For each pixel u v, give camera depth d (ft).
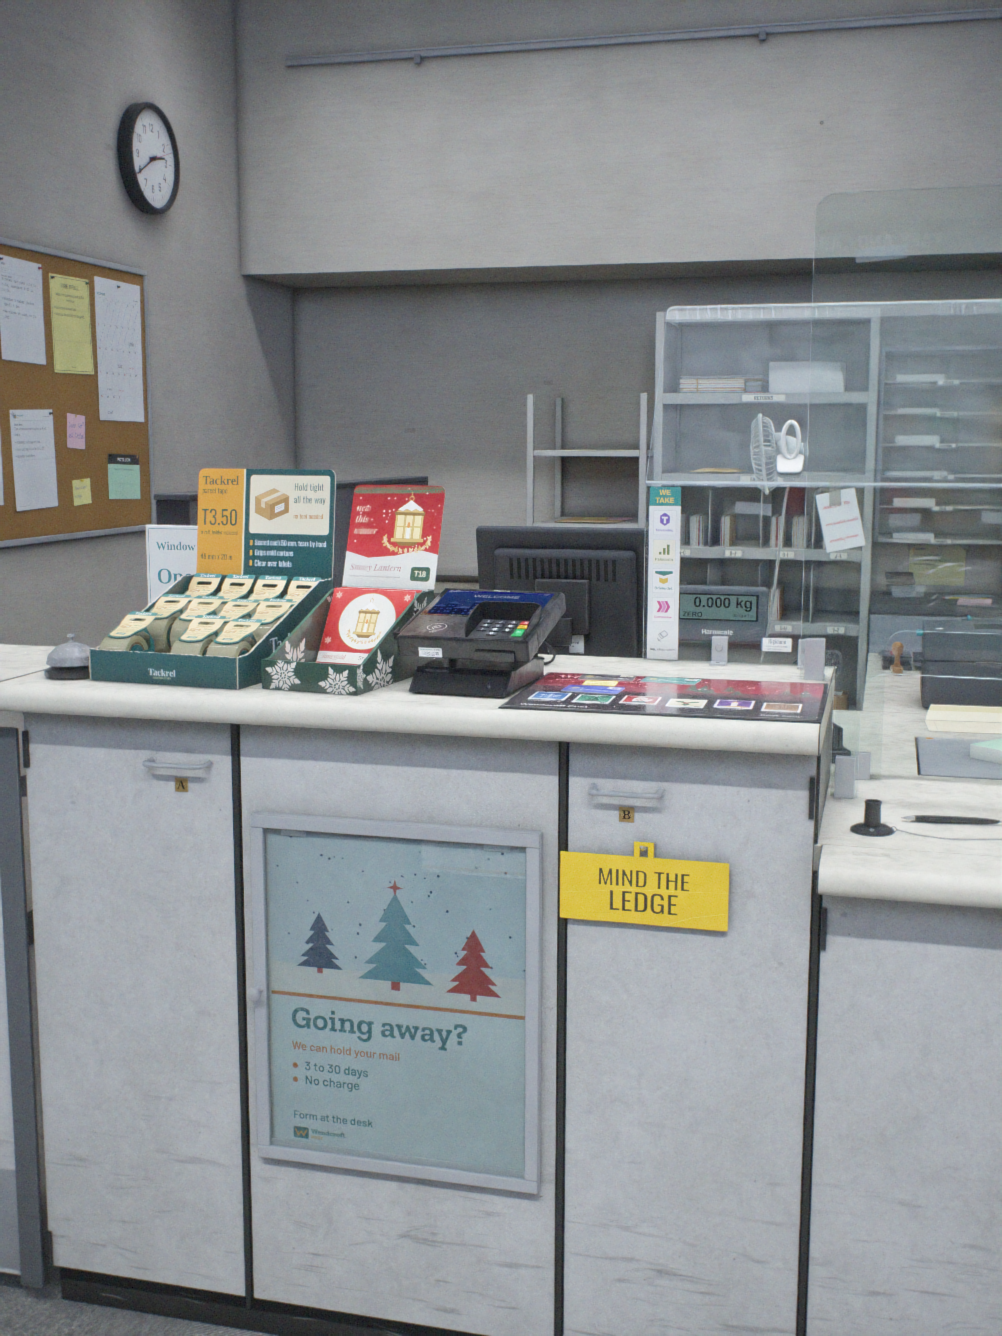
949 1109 6.672
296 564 8.189
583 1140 7.157
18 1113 7.942
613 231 16.756
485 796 7.028
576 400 18.794
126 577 15.557
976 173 15.689
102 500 14.955
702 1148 7.005
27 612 13.784
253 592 8.298
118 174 15.064
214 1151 7.705
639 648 9.107
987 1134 6.644
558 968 7.089
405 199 17.321
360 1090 7.413
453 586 19.417
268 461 18.993
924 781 7.955
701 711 6.608
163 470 16.255
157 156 15.636
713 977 6.868
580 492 18.954
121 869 7.602
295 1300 7.710
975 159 15.672
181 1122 7.731
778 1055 6.842
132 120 15.023
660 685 7.309
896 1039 6.688
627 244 16.737
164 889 7.554
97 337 14.725
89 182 14.532
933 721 9.616
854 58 15.834
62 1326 8.006
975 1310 6.777
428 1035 7.271
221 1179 7.719
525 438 19.037
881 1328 6.906
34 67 13.534
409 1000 7.270
